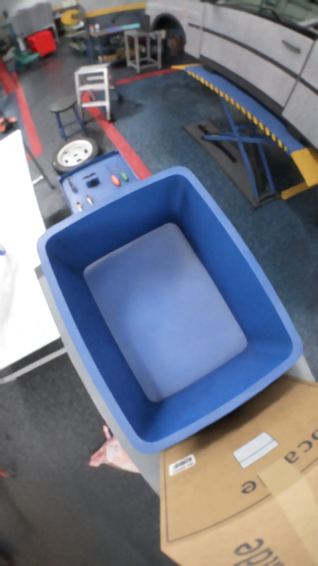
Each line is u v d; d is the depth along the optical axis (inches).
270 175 80.97
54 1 99.42
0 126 97.82
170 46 63.98
